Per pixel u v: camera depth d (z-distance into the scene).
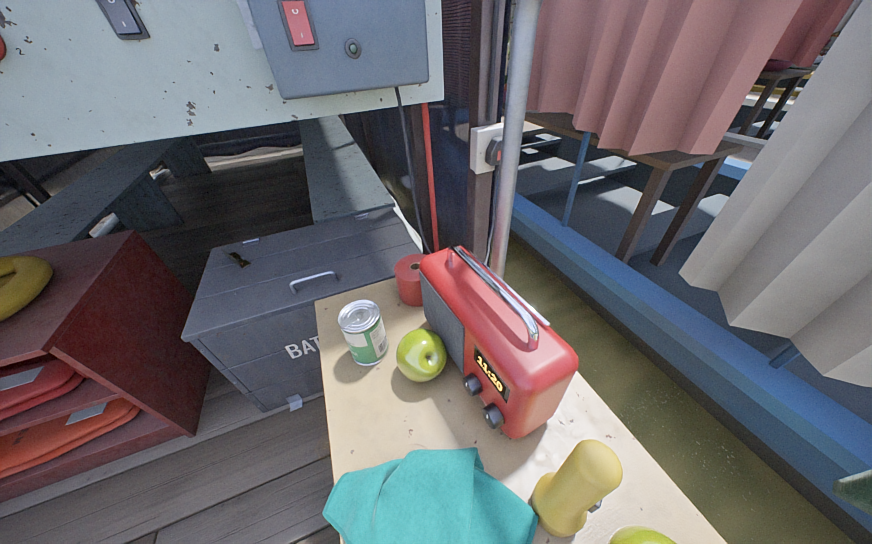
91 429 0.803
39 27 0.313
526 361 0.296
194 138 2.724
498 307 0.354
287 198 2.218
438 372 0.418
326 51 0.343
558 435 0.384
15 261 0.718
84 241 0.878
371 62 0.366
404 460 0.353
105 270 0.768
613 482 0.212
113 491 0.809
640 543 0.255
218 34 0.366
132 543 0.722
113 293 0.771
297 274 0.831
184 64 0.370
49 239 1.133
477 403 0.421
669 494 0.331
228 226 1.929
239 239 1.796
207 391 1.026
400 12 0.348
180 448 0.887
